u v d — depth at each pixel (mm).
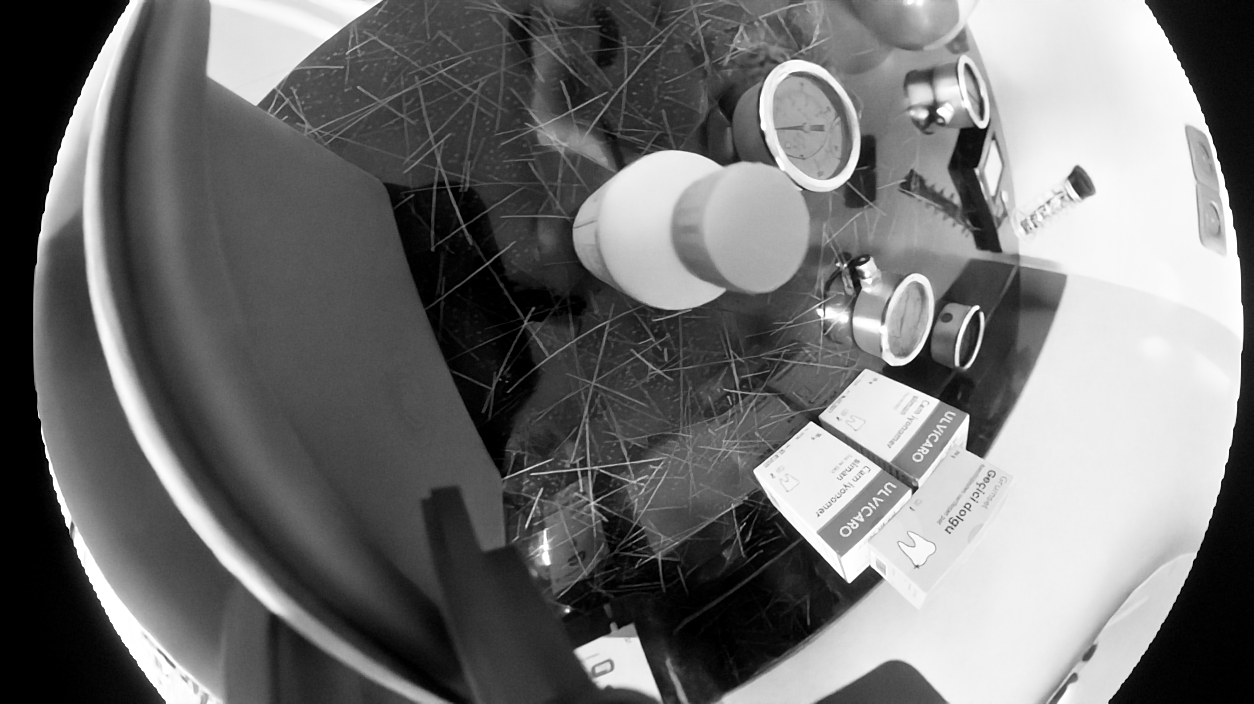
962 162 227
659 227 74
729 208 54
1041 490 160
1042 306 257
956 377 292
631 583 221
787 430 223
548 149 135
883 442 181
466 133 123
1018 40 218
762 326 192
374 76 102
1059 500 140
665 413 187
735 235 56
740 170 54
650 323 170
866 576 209
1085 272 235
